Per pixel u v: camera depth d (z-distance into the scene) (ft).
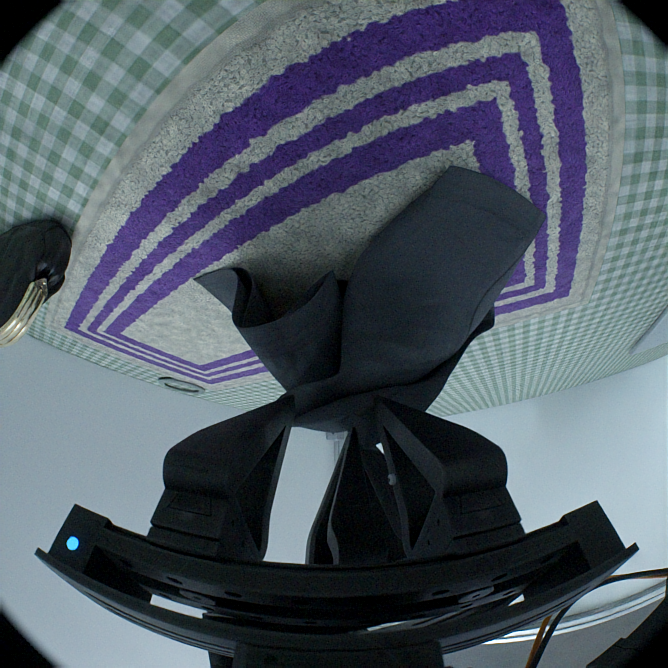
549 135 0.287
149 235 0.470
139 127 0.269
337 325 0.542
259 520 0.293
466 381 1.484
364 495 0.386
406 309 0.538
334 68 0.243
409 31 0.191
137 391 1.362
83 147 0.269
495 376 1.437
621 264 0.547
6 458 0.582
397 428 0.343
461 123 0.304
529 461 1.971
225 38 0.187
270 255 0.561
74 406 1.008
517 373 1.418
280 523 1.969
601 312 0.800
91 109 0.217
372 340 0.479
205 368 1.160
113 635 0.572
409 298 0.553
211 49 0.196
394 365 0.501
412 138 0.336
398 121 0.312
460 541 0.176
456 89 0.257
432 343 0.544
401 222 0.453
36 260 0.312
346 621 0.178
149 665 0.589
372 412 0.463
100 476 1.019
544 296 0.697
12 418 0.676
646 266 0.531
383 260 0.529
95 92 0.195
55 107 0.178
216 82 0.241
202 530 0.179
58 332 0.837
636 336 1.024
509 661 2.505
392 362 0.494
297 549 2.010
